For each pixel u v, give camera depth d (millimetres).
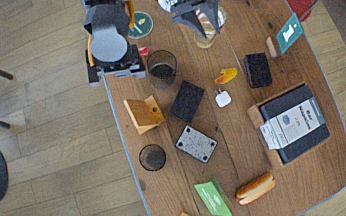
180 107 742
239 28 832
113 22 364
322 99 787
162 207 707
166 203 710
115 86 779
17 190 1678
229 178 729
